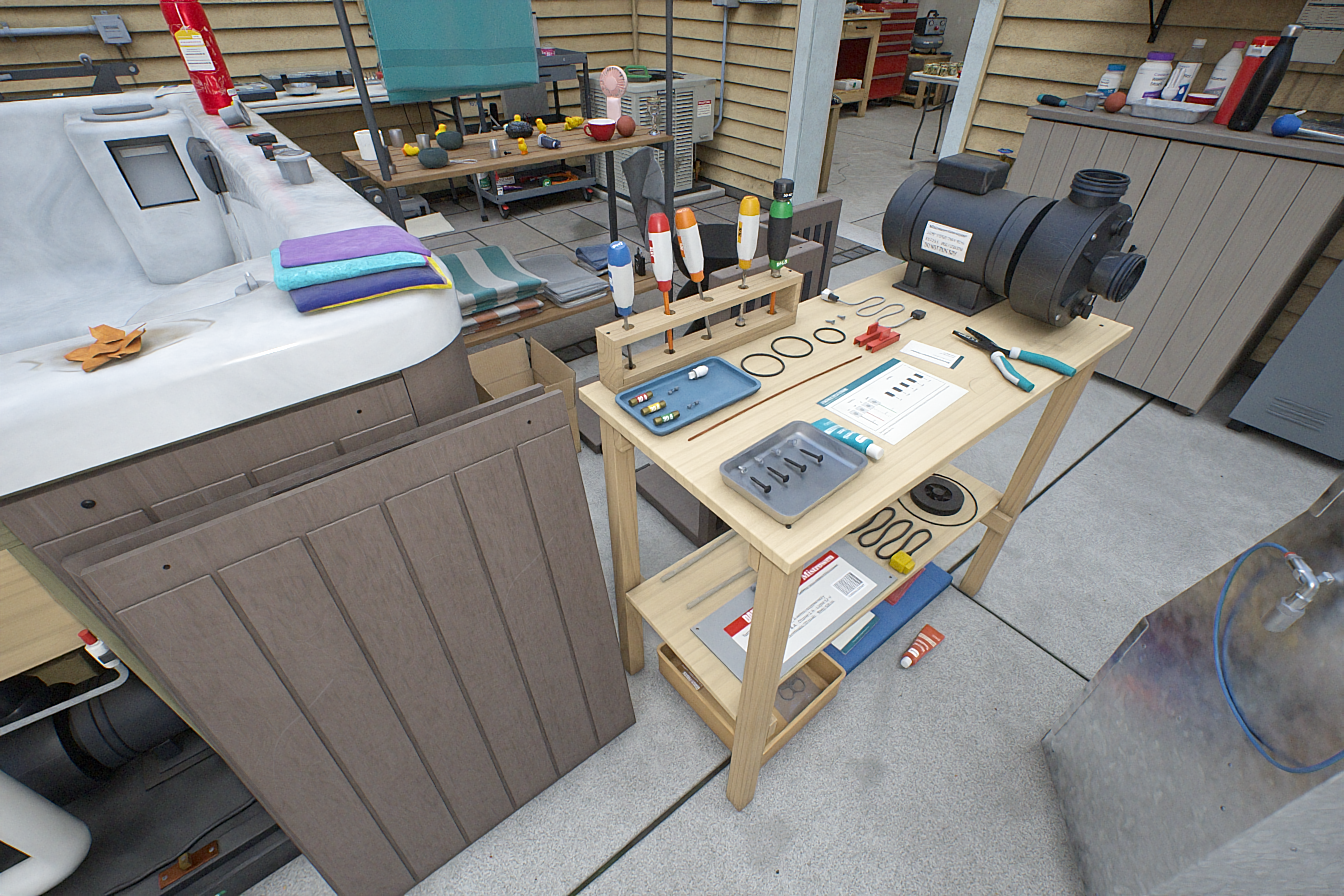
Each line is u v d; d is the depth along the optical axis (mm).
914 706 1280
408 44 1400
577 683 1087
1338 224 1904
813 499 673
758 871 1044
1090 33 2317
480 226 3647
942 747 1213
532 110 3982
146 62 2891
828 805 1127
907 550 1227
